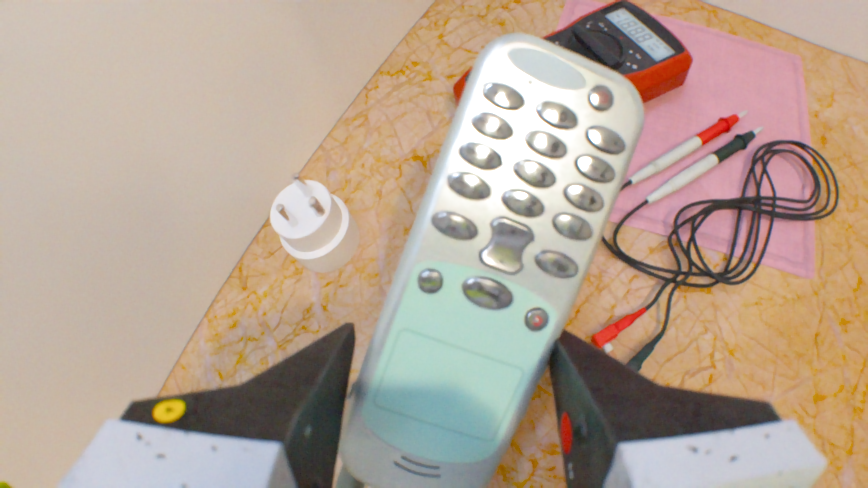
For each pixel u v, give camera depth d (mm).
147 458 64
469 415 120
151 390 249
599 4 341
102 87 159
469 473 123
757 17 313
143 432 69
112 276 200
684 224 246
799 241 236
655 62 256
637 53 261
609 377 94
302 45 259
